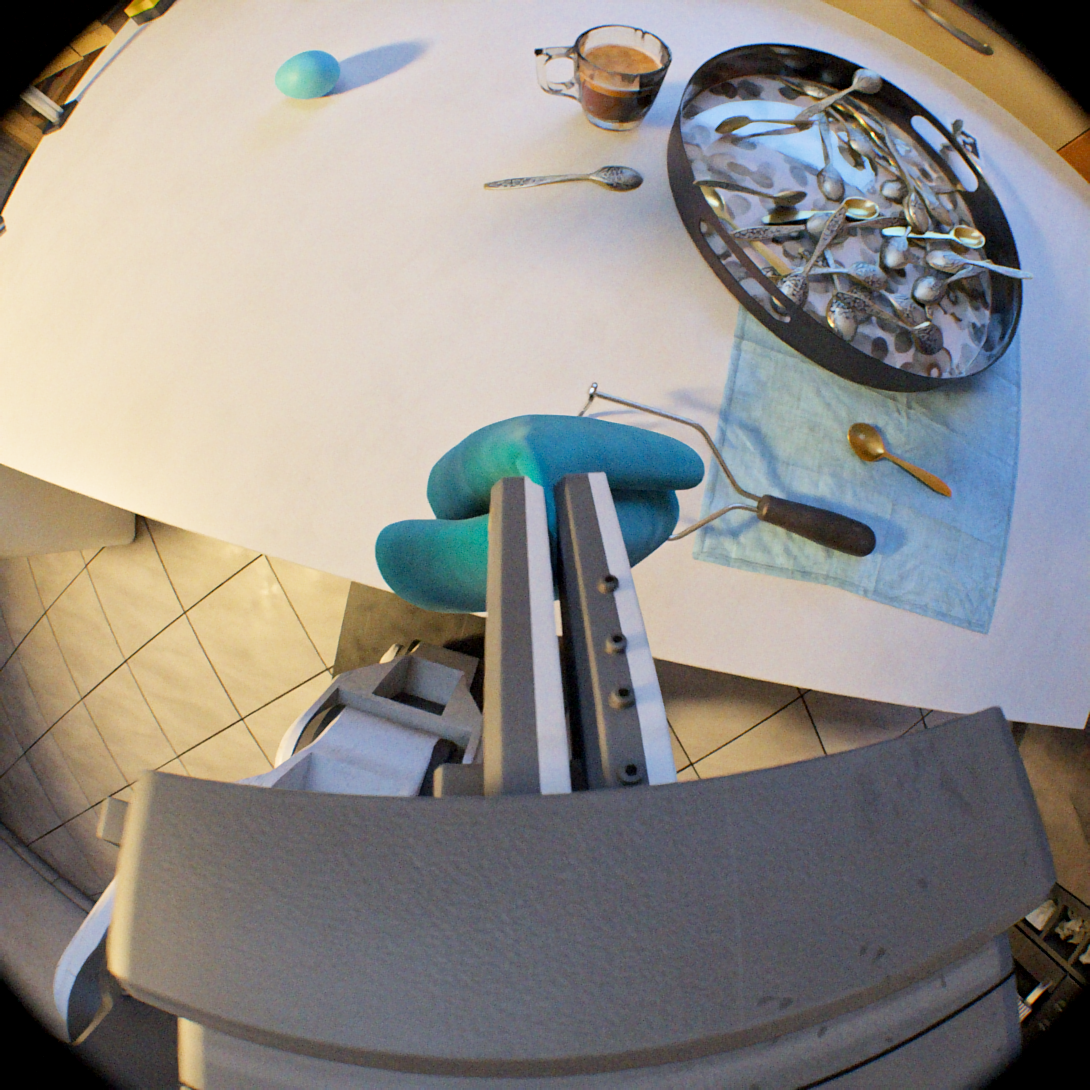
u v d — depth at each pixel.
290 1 0.352
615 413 0.386
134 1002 0.109
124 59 0.350
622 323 0.382
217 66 0.359
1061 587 0.392
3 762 1.160
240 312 0.380
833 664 0.396
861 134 0.345
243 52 0.358
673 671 1.122
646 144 0.371
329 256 0.378
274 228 0.376
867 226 0.355
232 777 1.143
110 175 0.367
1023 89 0.315
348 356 0.383
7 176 0.835
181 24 0.349
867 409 0.379
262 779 0.317
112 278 0.376
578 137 0.371
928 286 0.356
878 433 0.377
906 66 0.355
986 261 0.346
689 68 0.364
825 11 0.351
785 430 0.385
